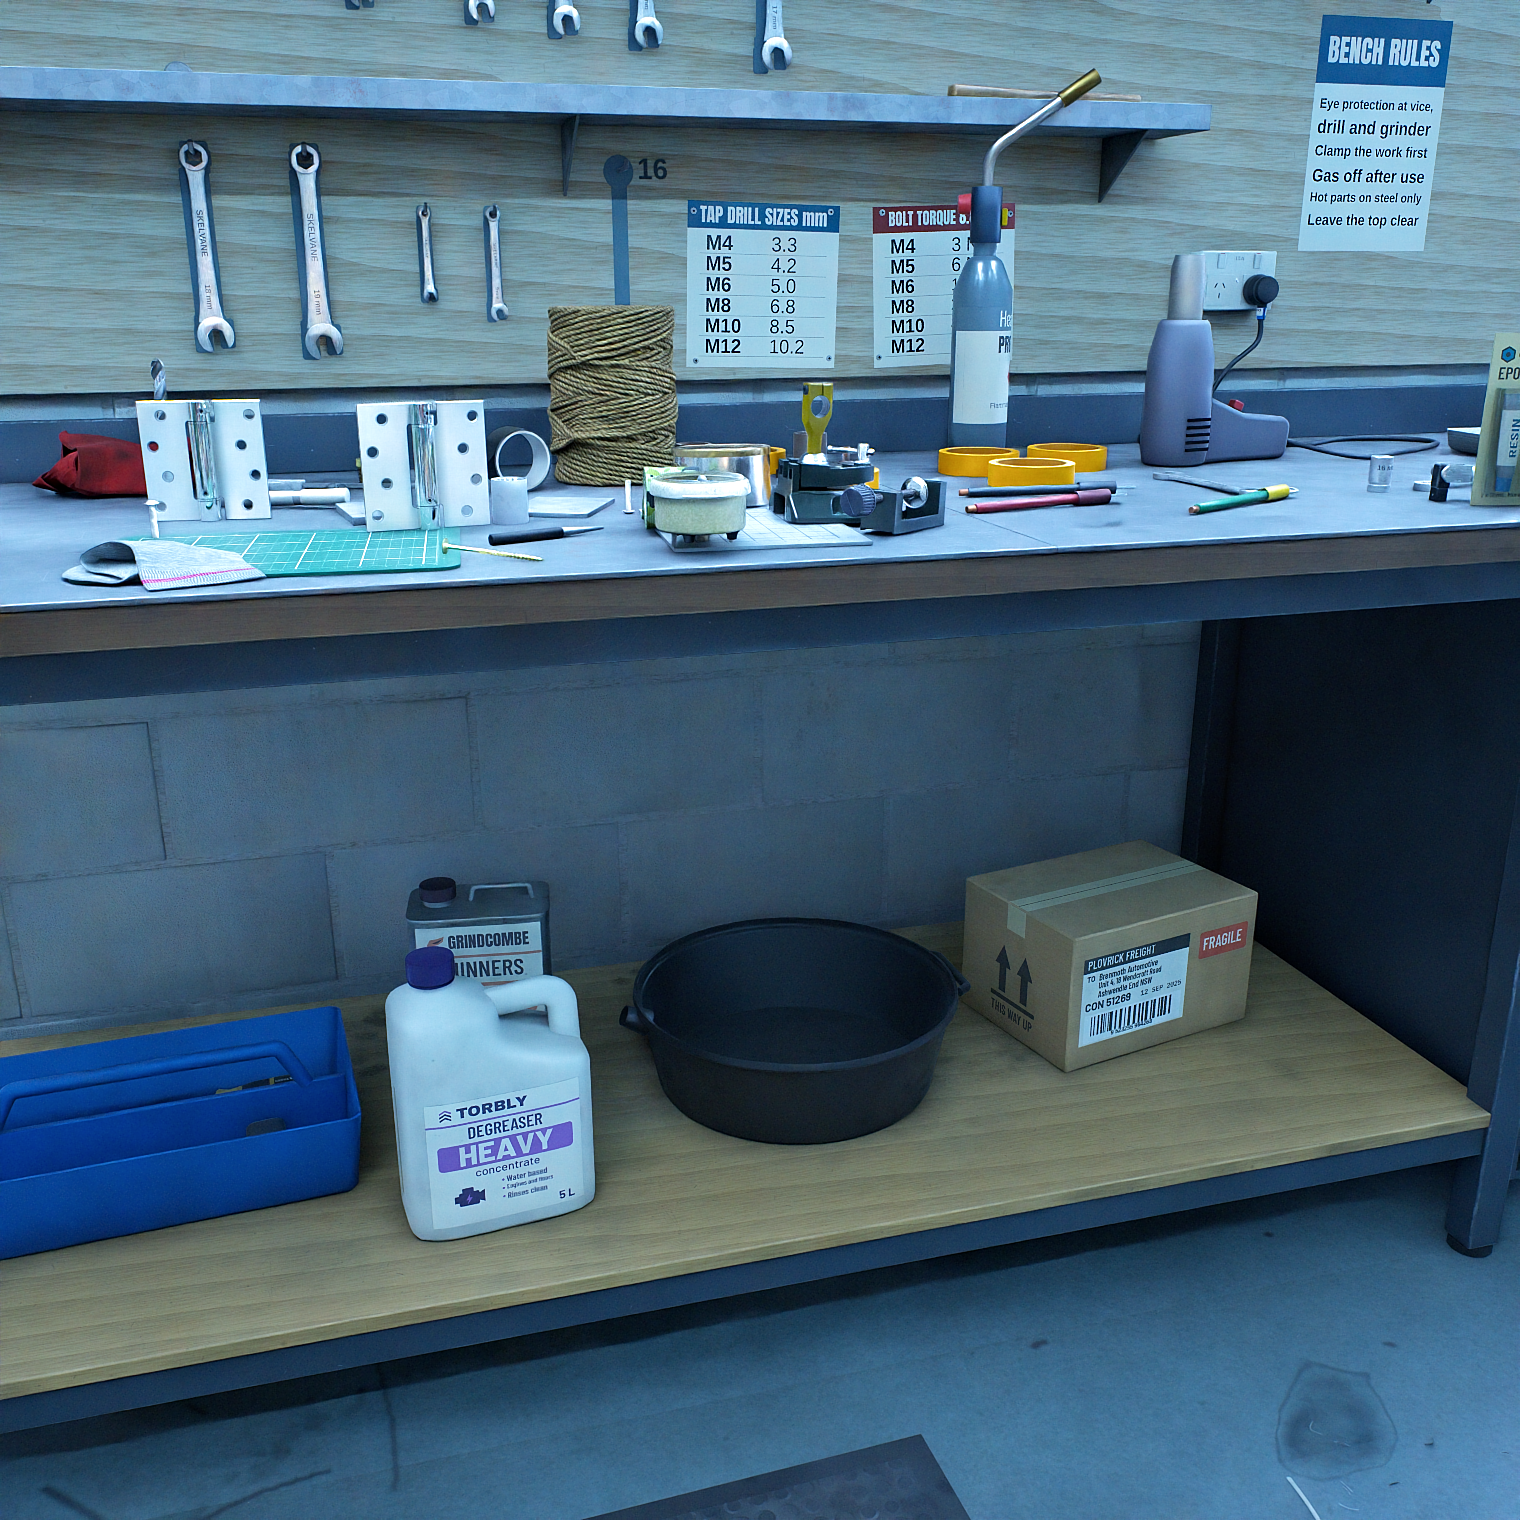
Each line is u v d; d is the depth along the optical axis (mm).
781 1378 1582
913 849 2225
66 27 1595
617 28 1746
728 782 2107
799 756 2126
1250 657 2161
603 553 1259
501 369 1826
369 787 1966
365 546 1277
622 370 1637
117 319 1693
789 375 1927
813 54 1816
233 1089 1718
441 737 1972
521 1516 1406
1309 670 2031
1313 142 2031
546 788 2034
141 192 1661
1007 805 2247
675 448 1488
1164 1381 1576
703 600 1214
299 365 1761
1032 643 2175
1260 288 2002
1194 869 1952
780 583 1228
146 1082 1716
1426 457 1920
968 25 1857
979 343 1822
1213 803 2250
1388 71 2030
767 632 1292
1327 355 2136
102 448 1596
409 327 1782
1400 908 1895
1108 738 2260
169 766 1886
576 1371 1594
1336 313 2120
